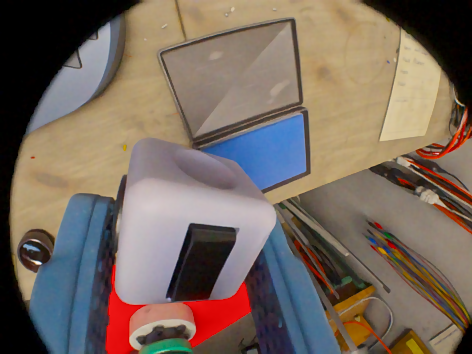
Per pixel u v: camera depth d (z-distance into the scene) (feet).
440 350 2.119
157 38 0.423
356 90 0.681
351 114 0.732
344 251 2.881
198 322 1.753
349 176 2.872
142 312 1.355
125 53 0.416
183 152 0.176
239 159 0.632
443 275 1.823
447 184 1.470
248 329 8.776
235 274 0.173
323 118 0.703
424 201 1.747
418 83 0.741
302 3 0.469
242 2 0.432
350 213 3.154
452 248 1.746
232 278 0.174
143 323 1.293
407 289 2.500
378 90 0.710
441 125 0.957
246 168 0.659
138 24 0.389
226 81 0.526
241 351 9.832
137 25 0.390
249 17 0.459
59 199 0.540
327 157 0.811
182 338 1.407
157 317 1.322
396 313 2.846
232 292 0.187
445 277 1.805
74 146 0.484
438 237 1.869
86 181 0.545
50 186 0.510
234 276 0.174
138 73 0.452
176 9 0.399
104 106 0.463
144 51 0.429
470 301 1.629
